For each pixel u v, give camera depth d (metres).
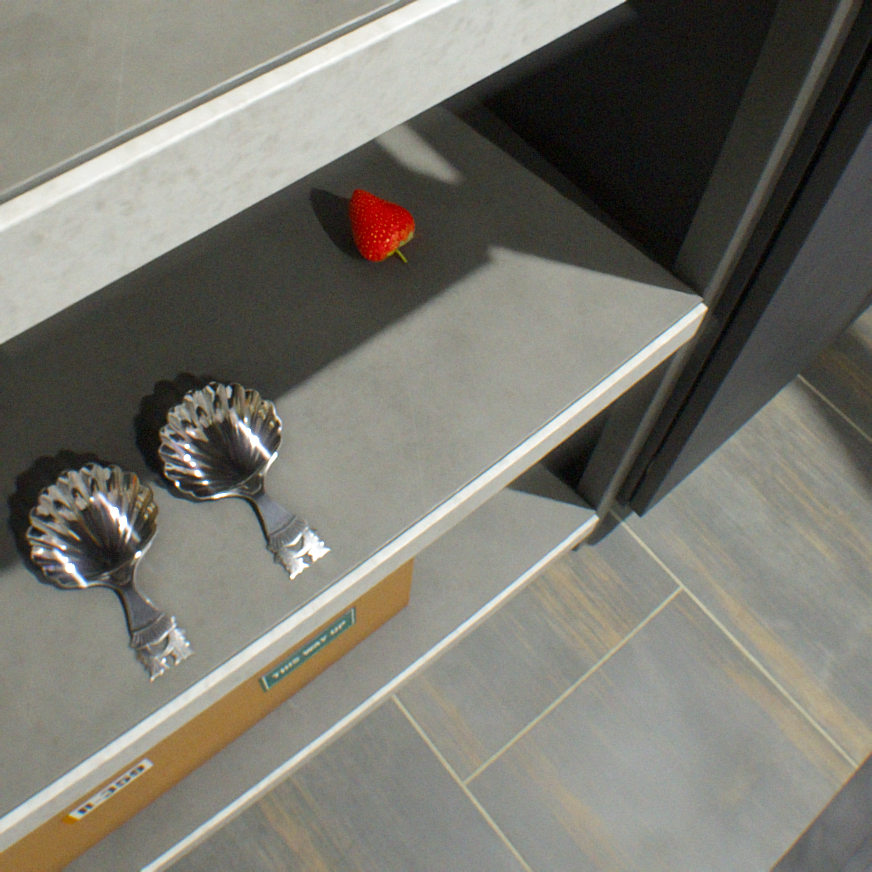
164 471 0.522
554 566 0.994
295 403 0.571
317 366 0.588
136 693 0.458
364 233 0.621
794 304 0.707
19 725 0.443
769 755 0.870
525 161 0.705
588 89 0.683
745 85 0.560
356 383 0.581
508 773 0.858
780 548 1.011
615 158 0.694
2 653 0.466
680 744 0.877
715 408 0.776
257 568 0.504
